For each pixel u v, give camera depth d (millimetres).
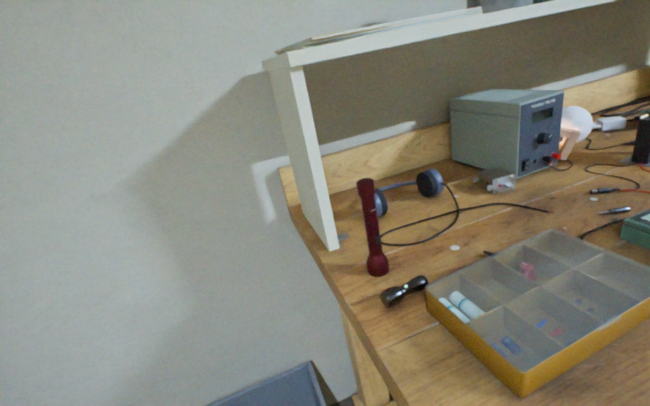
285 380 882
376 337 368
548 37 858
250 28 631
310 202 578
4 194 590
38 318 678
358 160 763
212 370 858
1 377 692
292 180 727
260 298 834
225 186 713
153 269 721
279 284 838
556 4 521
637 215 432
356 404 947
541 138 625
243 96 666
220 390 887
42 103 566
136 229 683
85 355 735
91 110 592
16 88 548
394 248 521
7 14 516
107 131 610
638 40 963
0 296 642
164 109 628
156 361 797
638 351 300
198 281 765
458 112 745
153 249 707
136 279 717
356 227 605
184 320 785
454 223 553
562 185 606
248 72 654
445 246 501
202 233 731
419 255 492
